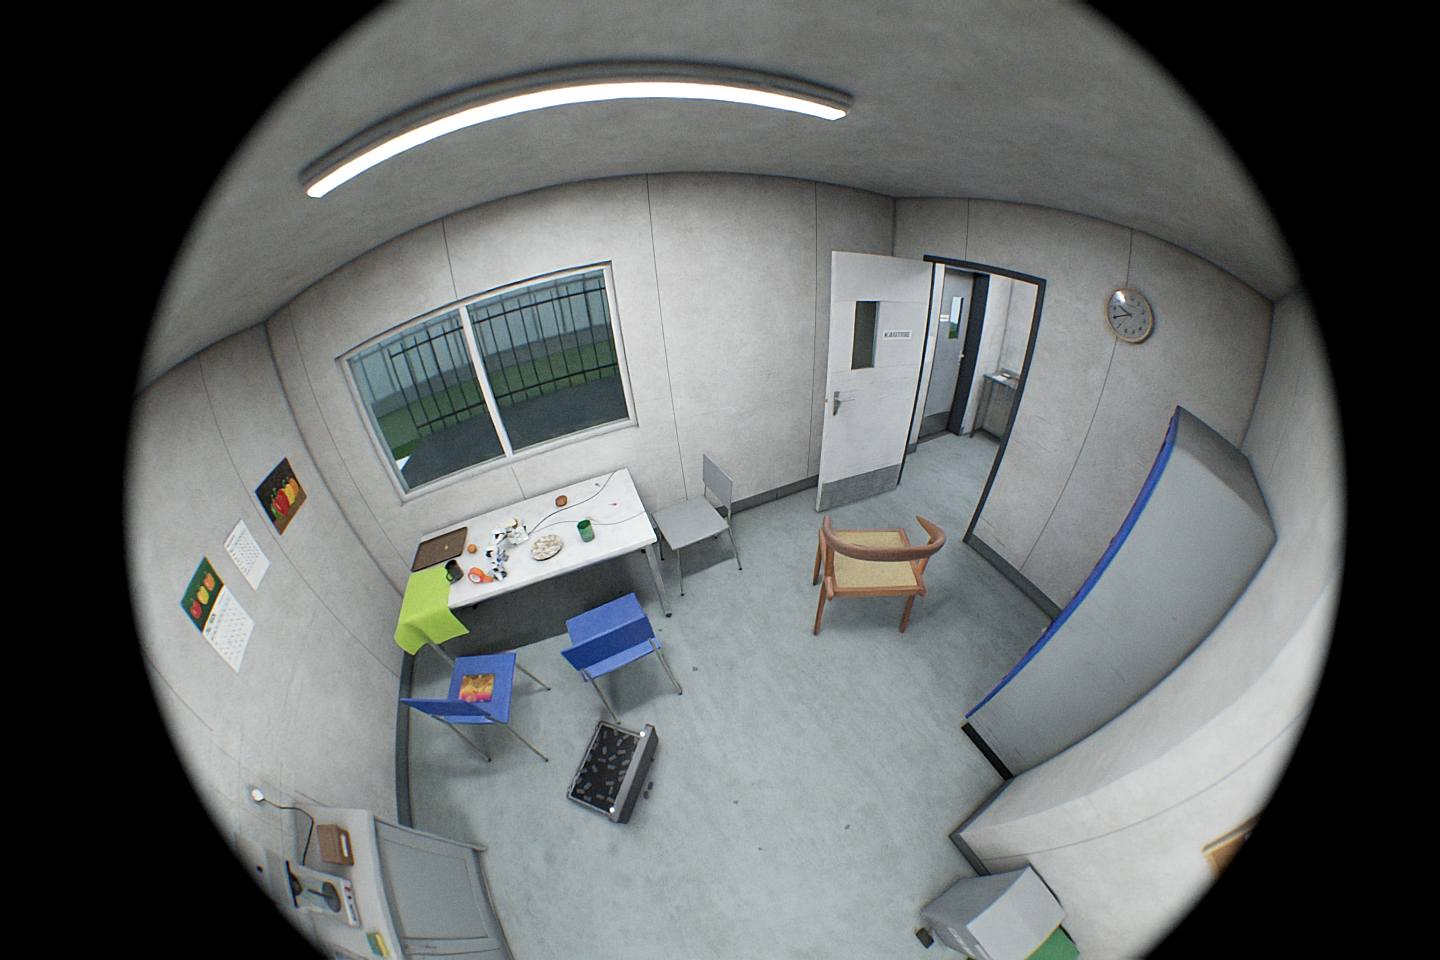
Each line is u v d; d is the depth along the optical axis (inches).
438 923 15.88
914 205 77.96
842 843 47.47
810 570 103.83
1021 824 27.85
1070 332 55.59
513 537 71.92
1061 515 72.06
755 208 72.41
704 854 47.62
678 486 109.63
